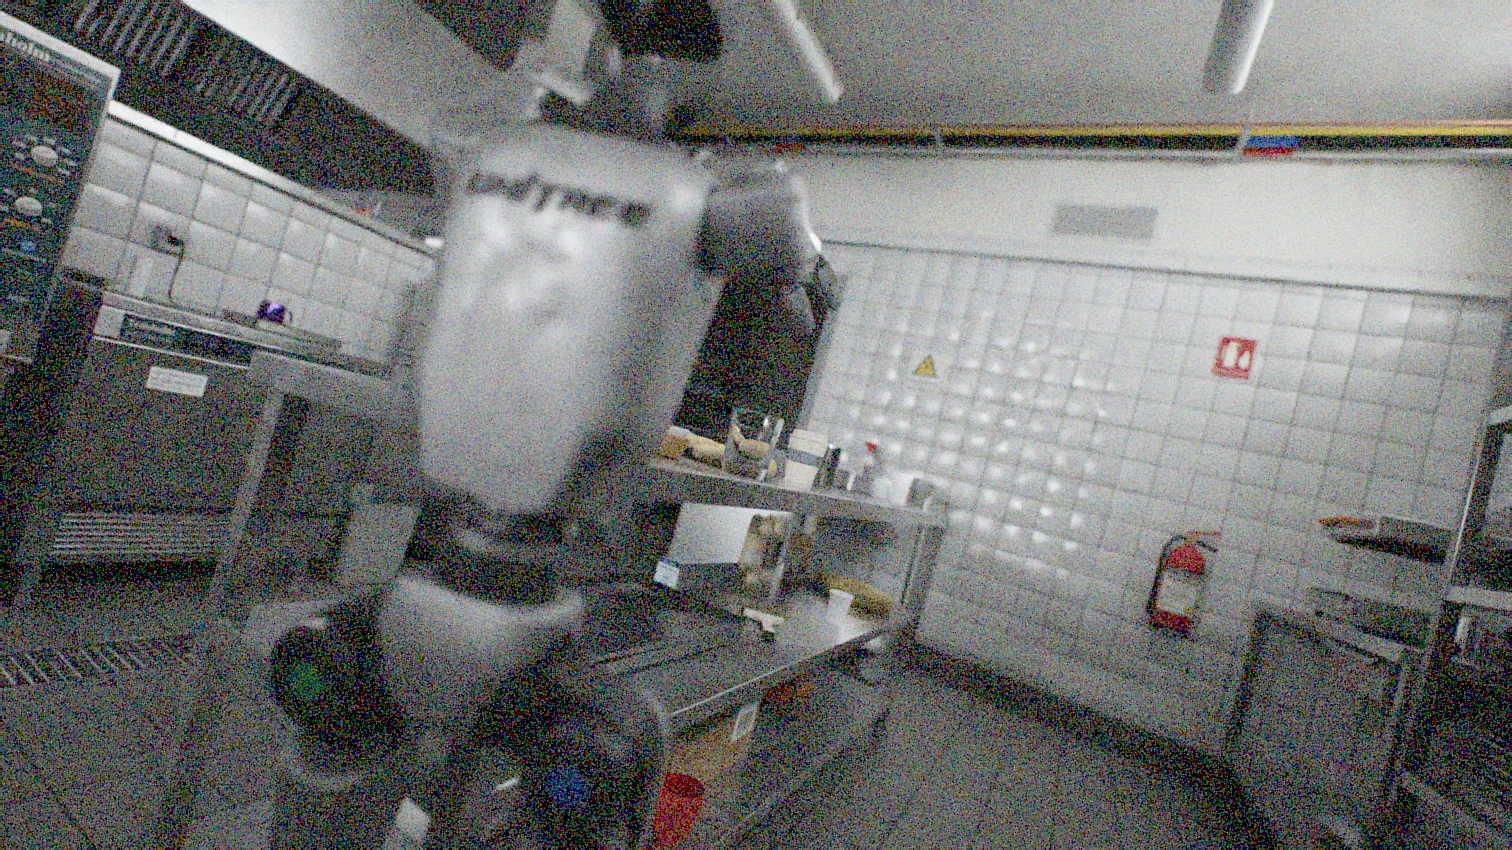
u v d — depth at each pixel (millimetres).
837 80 3147
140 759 1303
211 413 1948
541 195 468
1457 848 2210
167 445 1874
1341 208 2958
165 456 1875
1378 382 2810
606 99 504
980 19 2945
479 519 505
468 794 628
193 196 2430
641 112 506
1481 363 2673
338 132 4208
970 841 1863
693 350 541
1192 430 3089
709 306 545
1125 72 3030
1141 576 3094
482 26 4128
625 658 1007
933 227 3813
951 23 3017
